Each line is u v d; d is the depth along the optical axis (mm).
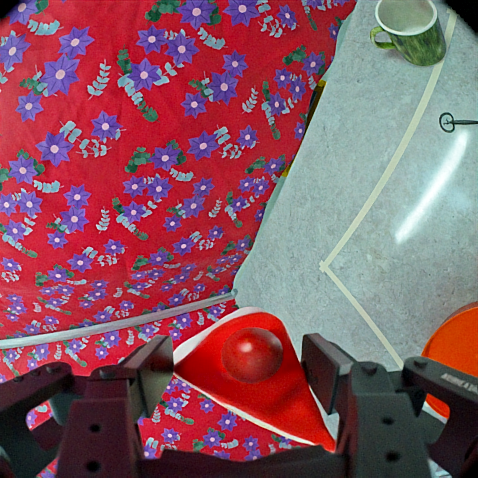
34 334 396
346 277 356
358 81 247
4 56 73
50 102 152
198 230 459
